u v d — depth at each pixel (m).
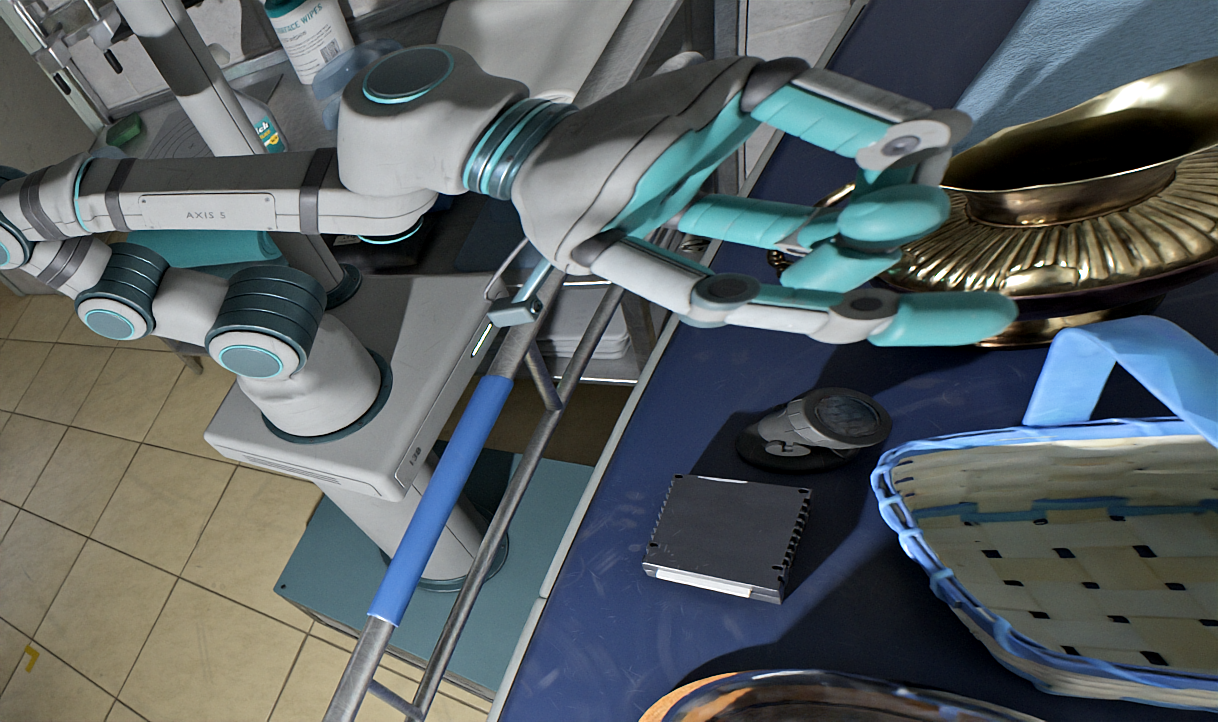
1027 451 0.550
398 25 1.298
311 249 0.919
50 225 0.726
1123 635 0.545
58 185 0.678
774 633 0.627
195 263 1.815
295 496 1.879
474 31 1.143
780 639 0.623
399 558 0.625
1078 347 0.486
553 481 1.232
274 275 0.764
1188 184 0.541
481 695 1.306
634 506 0.727
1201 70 0.524
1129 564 0.559
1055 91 0.656
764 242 0.413
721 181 1.325
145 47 0.723
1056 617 0.560
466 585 0.728
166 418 2.373
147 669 1.905
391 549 1.182
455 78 0.462
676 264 0.379
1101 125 0.554
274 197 0.584
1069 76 0.657
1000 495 0.579
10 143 2.860
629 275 0.392
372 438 0.834
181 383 2.416
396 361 0.869
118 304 0.800
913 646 0.586
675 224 0.445
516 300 0.491
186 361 2.318
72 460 2.594
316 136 1.286
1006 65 0.687
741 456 0.698
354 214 0.565
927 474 0.577
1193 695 0.484
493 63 1.087
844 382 0.687
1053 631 0.557
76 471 2.545
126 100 1.844
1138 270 0.549
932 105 0.773
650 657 0.662
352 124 0.495
